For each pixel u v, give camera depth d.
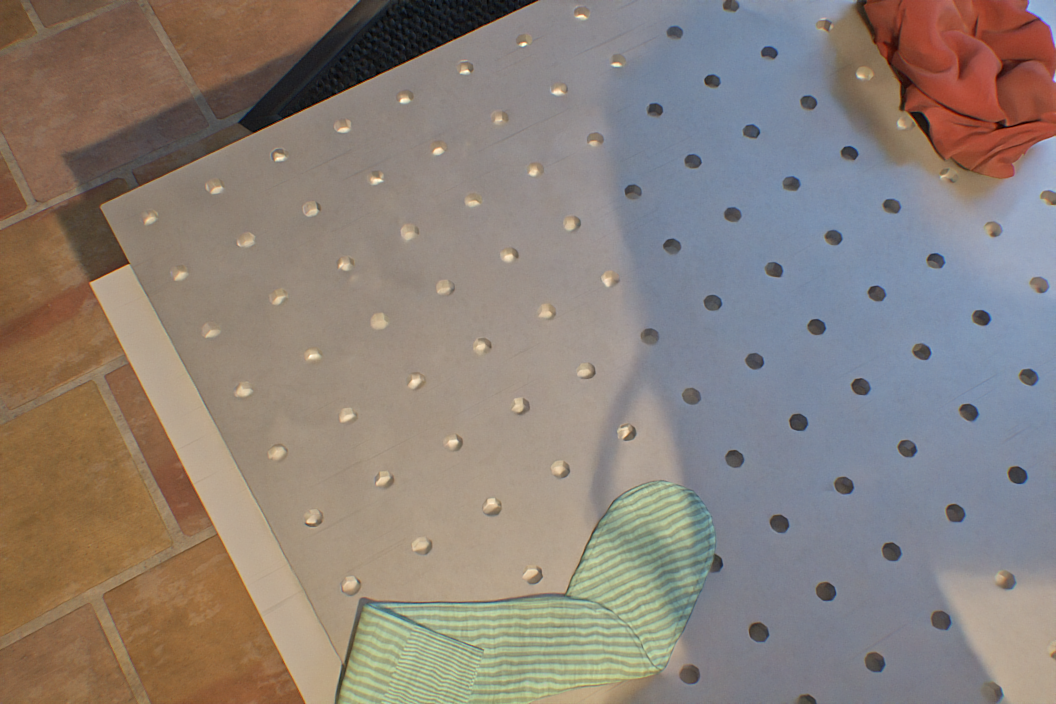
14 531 1.552
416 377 0.879
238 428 0.854
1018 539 0.829
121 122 1.780
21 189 1.738
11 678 1.484
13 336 1.652
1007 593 0.816
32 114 1.783
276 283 0.896
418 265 0.902
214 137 1.772
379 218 0.917
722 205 0.924
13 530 1.552
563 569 0.819
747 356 0.879
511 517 0.832
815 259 0.907
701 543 0.821
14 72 1.810
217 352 0.875
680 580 0.812
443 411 0.860
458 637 0.797
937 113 0.929
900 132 0.949
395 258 0.904
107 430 1.603
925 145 0.945
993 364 0.877
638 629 0.800
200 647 1.500
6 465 1.584
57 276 1.686
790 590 0.815
